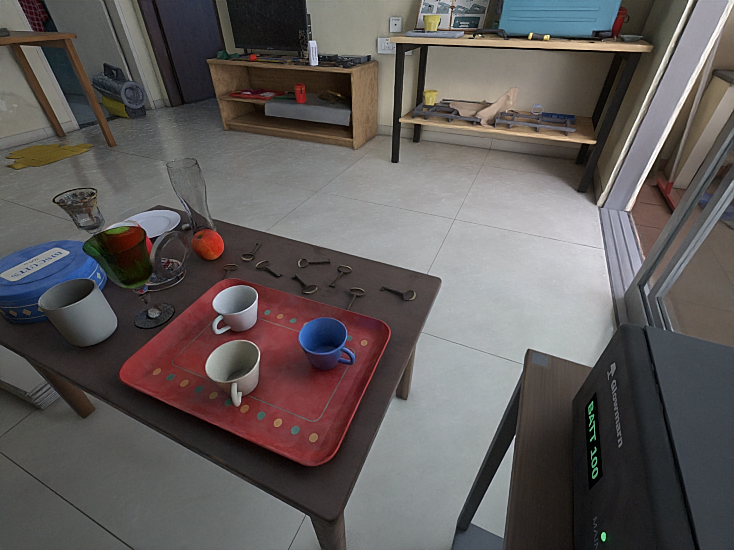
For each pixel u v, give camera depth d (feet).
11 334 2.171
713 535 0.533
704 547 0.522
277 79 10.223
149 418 1.731
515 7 6.021
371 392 1.841
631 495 0.636
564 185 7.168
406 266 5.004
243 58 9.224
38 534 2.500
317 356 1.798
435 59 8.353
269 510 2.613
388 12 8.209
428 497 2.678
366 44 8.792
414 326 2.213
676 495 0.576
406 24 8.196
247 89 10.010
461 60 8.147
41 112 9.558
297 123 9.939
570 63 7.371
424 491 2.710
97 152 8.835
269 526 2.533
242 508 2.624
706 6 4.535
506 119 7.498
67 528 2.528
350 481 1.501
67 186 7.213
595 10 5.640
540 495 0.929
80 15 11.133
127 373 1.875
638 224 5.915
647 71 5.607
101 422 3.164
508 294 4.520
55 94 9.738
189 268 2.701
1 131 8.928
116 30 11.032
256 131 9.998
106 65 10.874
